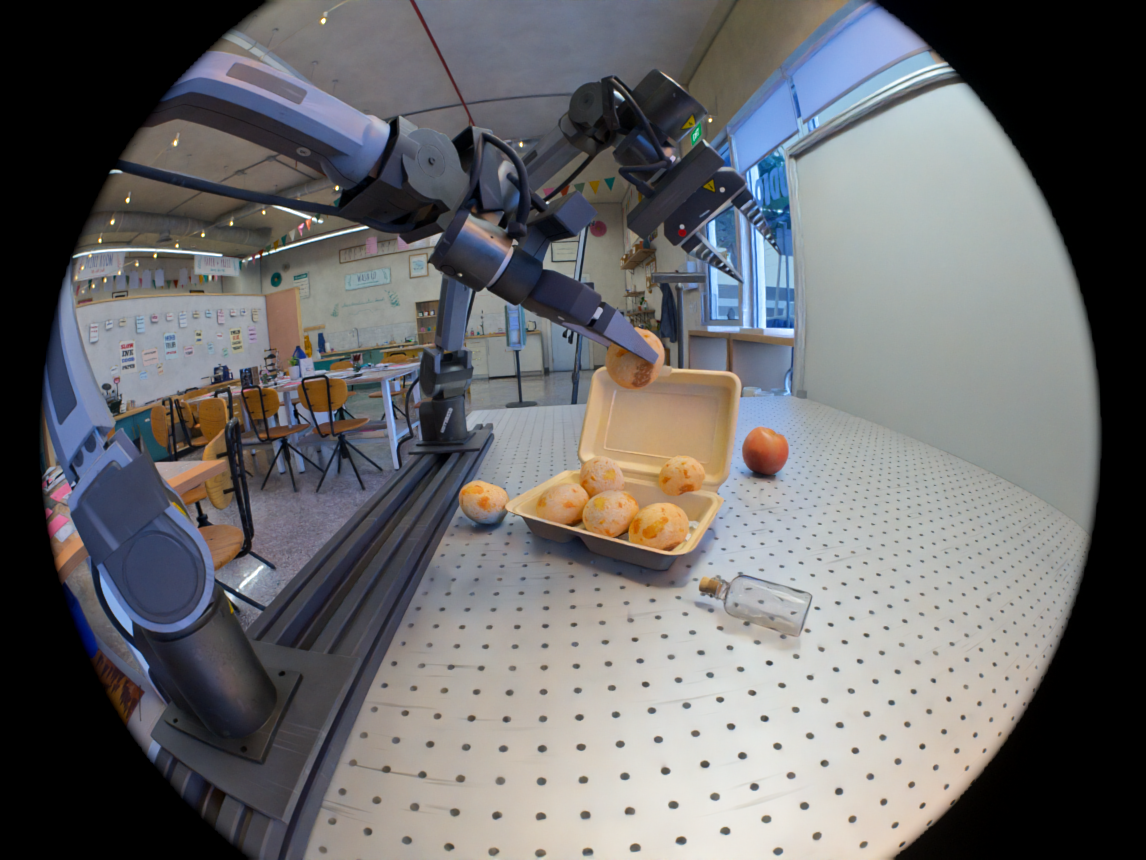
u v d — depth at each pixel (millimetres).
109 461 92
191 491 1240
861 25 750
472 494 494
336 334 8452
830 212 954
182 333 3935
